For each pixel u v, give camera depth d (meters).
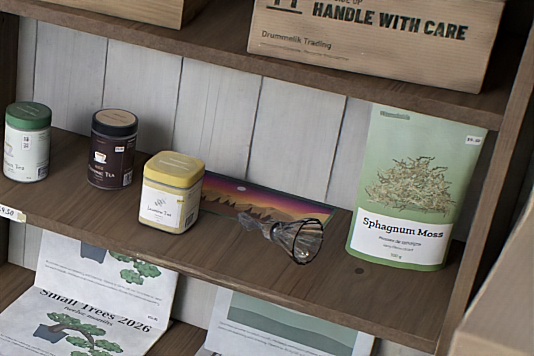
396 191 1.790
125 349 2.164
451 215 1.793
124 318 2.250
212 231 1.908
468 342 0.680
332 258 1.857
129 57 2.072
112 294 2.251
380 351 2.086
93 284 2.264
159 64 2.049
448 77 1.552
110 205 1.963
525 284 0.728
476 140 1.745
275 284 1.782
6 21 2.107
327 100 1.932
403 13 1.535
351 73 1.593
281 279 1.796
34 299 2.287
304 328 2.085
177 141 2.098
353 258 1.861
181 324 2.253
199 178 1.876
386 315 1.728
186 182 1.845
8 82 2.182
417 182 1.782
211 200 1.992
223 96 2.017
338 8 1.562
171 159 1.892
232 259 1.837
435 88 1.562
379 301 1.759
